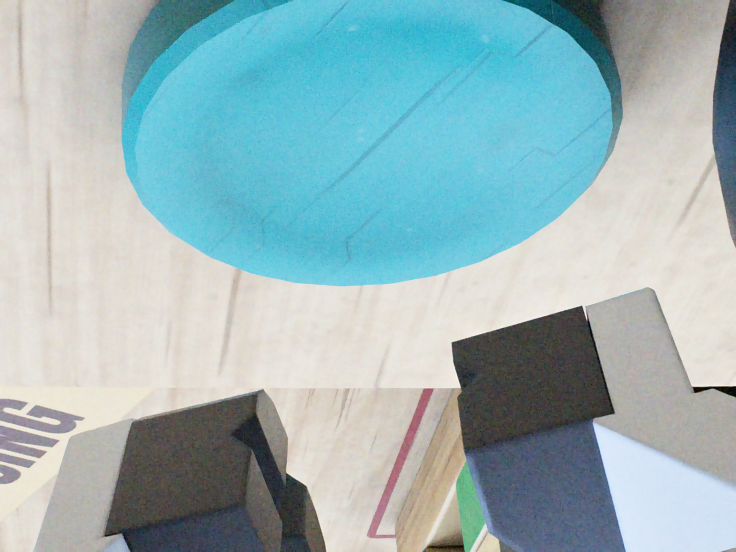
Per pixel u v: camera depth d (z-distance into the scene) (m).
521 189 0.179
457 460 0.594
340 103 0.164
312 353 0.226
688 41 0.175
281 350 0.225
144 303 0.211
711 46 0.176
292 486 0.112
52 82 0.171
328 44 0.156
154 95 0.158
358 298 0.215
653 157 0.194
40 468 0.555
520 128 0.171
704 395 0.088
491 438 0.092
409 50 0.158
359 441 0.637
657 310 0.099
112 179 0.187
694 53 0.177
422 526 0.653
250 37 0.152
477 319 0.223
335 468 0.656
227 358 0.225
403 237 0.186
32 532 0.684
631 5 0.169
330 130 0.168
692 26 0.173
